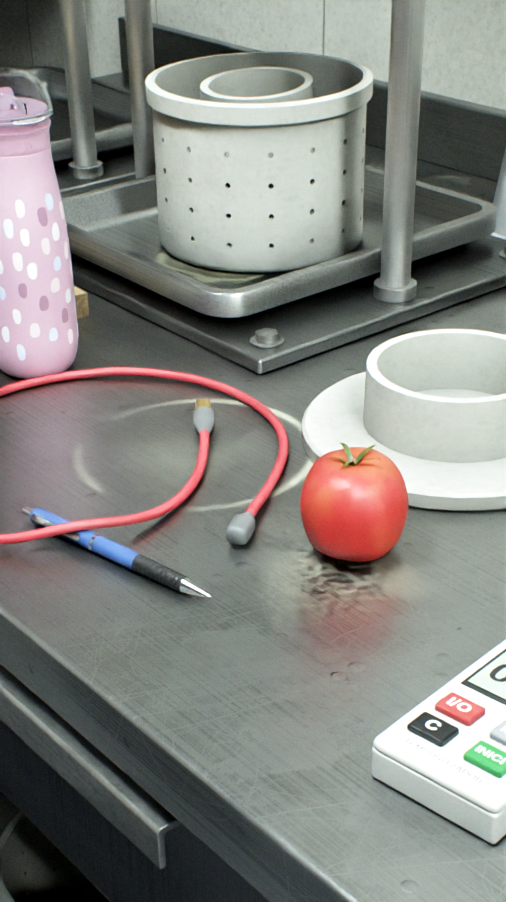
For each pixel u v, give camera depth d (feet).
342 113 3.374
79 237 3.541
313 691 2.109
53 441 2.849
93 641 2.234
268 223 3.440
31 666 2.295
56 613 2.306
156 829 2.099
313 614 2.287
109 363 3.183
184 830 2.279
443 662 2.167
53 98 5.065
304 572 2.399
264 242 3.464
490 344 2.860
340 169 3.459
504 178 3.782
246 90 3.654
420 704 1.966
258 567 2.416
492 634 2.229
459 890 1.757
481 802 1.801
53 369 3.094
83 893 4.708
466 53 4.299
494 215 3.630
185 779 1.990
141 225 3.870
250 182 3.391
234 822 1.916
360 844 1.827
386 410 2.678
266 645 2.214
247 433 2.864
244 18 5.037
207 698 2.099
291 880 1.844
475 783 1.820
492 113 4.202
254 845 1.892
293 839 1.837
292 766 1.962
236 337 3.199
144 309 3.383
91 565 2.433
